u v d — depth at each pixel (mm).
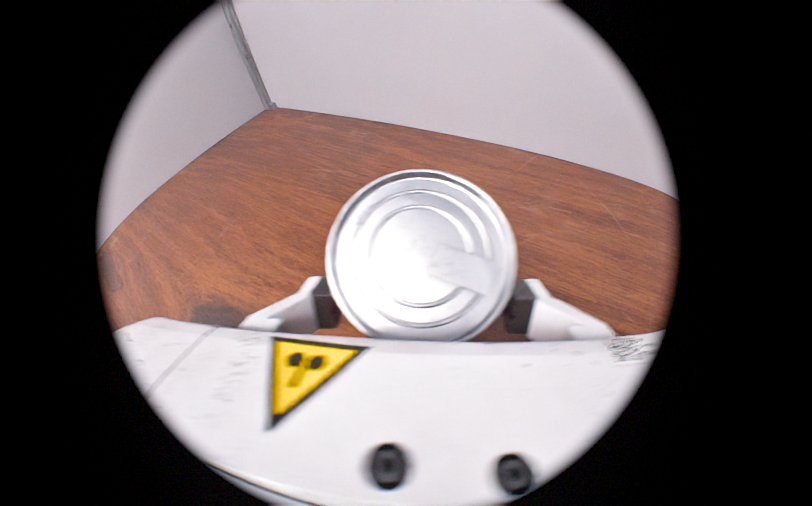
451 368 56
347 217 111
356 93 557
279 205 446
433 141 509
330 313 106
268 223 421
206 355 61
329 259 102
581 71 317
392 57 453
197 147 605
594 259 306
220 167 560
